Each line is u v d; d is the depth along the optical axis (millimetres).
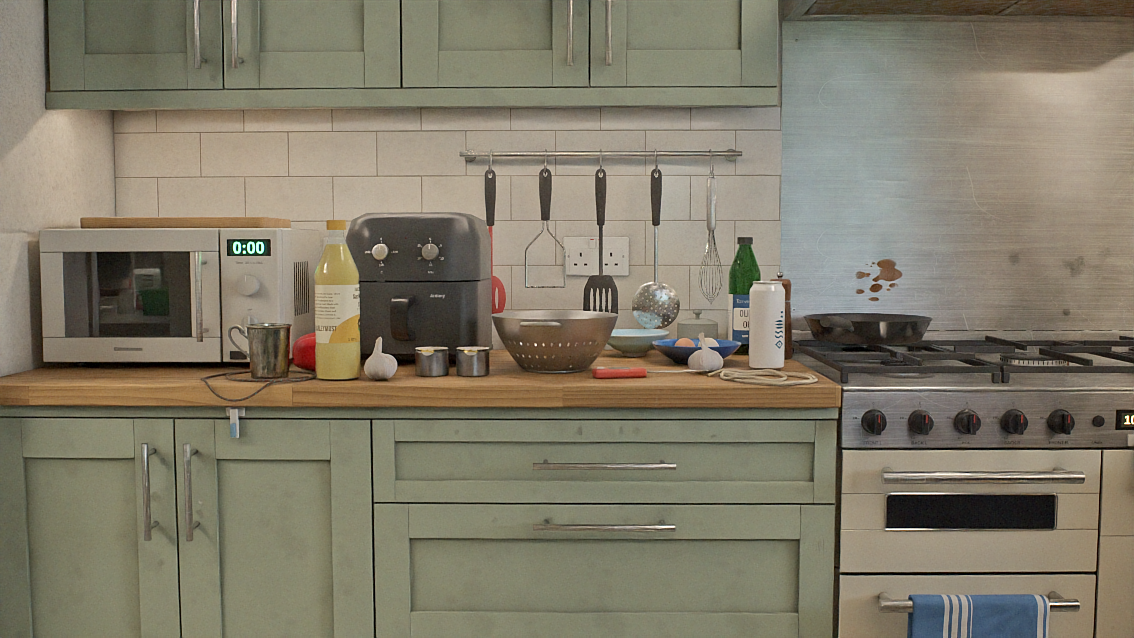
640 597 1870
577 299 2418
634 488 1848
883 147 2389
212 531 1867
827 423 1835
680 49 2079
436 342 2074
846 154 2391
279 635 1886
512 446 1855
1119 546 1836
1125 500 1830
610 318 1970
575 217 2405
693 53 2071
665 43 2078
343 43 2089
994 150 2385
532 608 1874
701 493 1847
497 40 2084
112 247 2028
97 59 2092
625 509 1851
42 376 1938
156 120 2407
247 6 2079
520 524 1856
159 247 2028
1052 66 2369
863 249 2405
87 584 1886
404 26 2077
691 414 1838
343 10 2085
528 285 2418
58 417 1866
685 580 1866
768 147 2387
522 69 2079
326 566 1876
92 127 2307
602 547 1865
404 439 1850
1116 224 2391
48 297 2034
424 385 1823
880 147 2389
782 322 2006
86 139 2280
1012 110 2378
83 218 2074
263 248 2027
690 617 1863
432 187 2406
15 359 1994
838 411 1858
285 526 1872
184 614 1878
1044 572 1886
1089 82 2370
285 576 1878
